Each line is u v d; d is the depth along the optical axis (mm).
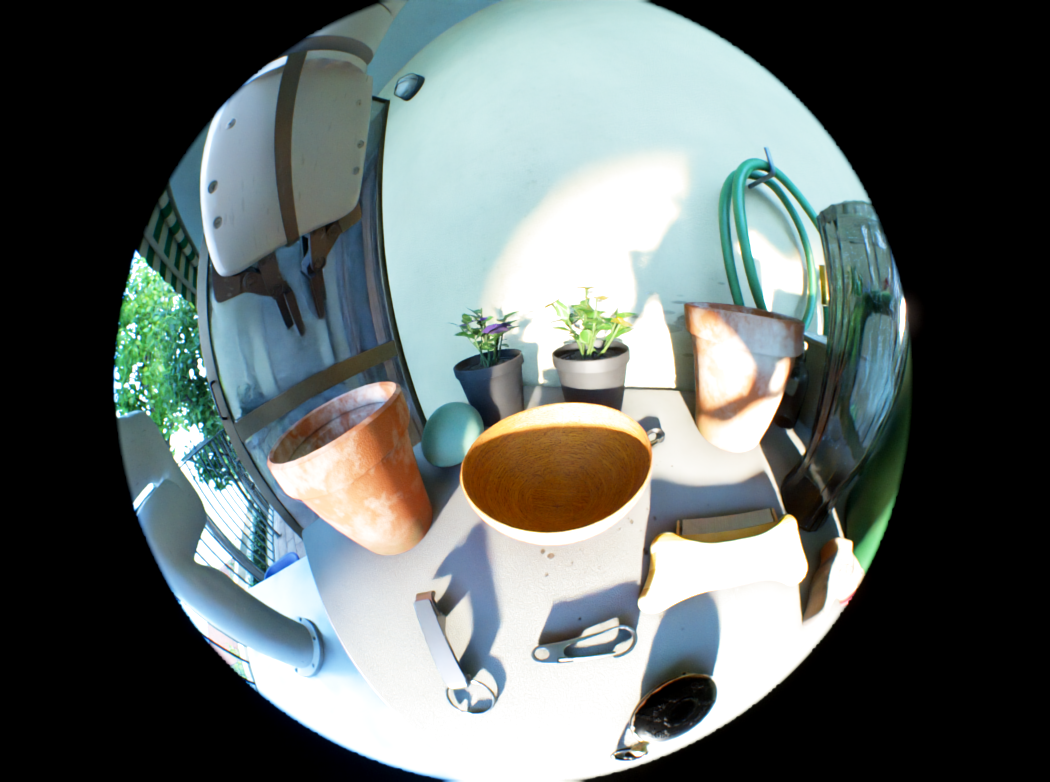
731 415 105
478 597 76
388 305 535
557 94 96
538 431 181
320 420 131
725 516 63
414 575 88
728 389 104
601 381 197
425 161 283
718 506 78
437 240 373
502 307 366
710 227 132
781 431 81
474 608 68
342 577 68
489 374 236
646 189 159
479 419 214
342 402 150
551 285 306
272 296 53
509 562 101
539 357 368
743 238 79
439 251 382
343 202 58
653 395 251
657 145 100
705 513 80
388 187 370
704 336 114
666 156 106
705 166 77
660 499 112
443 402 569
